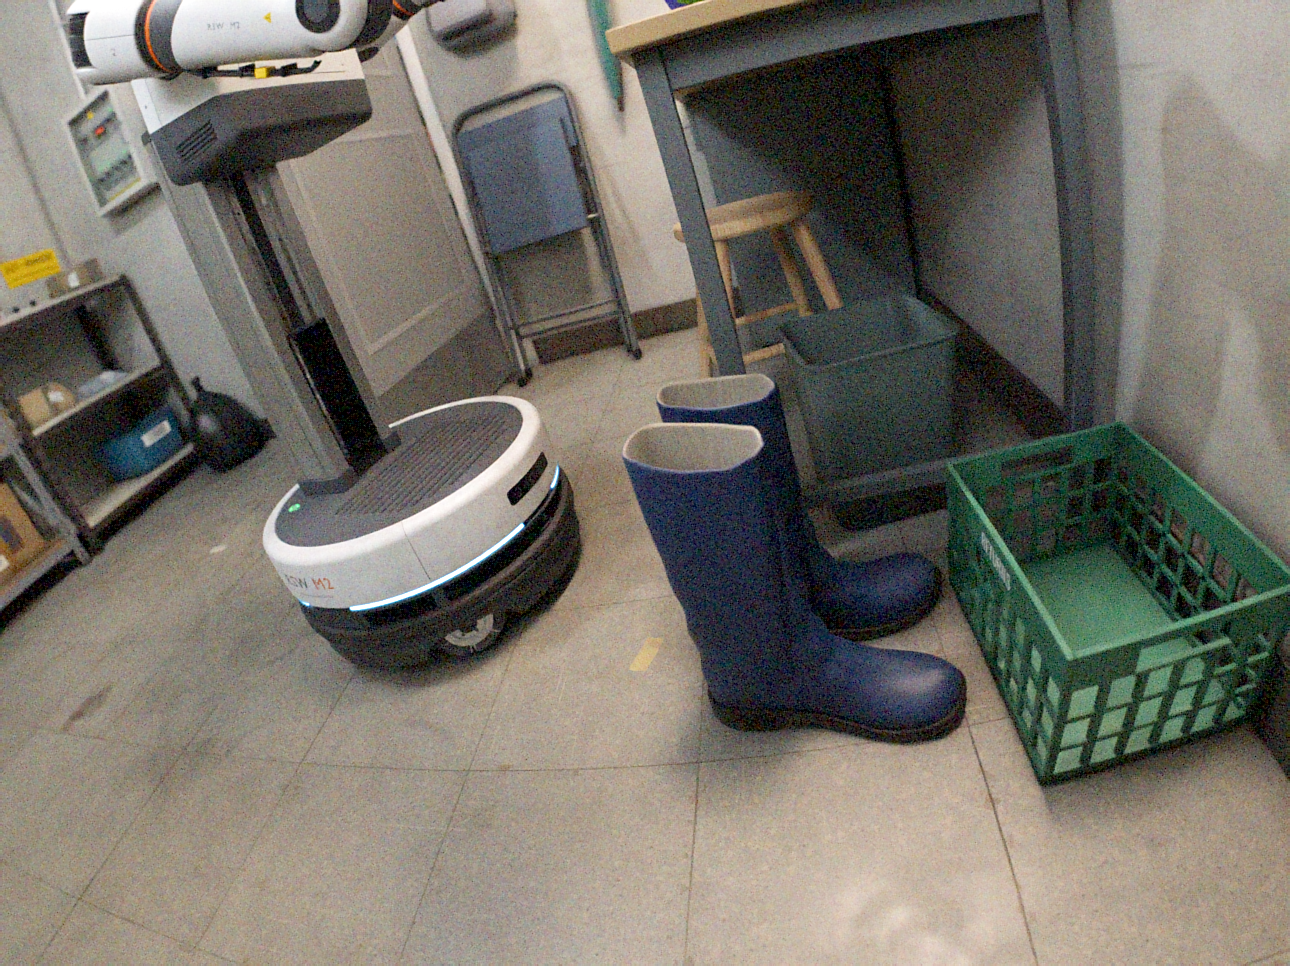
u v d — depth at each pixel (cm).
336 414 110.8
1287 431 38.3
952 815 50.4
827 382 81.1
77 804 79.3
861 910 45.6
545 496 99.0
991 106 83.1
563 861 58.5
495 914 54.3
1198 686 42.7
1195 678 42.2
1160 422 58.9
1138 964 32.2
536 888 56.2
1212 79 37.0
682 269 204.3
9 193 202.8
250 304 85.9
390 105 172.6
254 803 74.5
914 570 74.8
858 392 81.7
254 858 65.6
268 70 53.9
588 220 187.8
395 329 160.9
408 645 87.3
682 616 88.6
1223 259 42.7
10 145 202.3
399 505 87.9
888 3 53.5
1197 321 48.7
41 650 136.6
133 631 131.9
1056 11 50.1
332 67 77.6
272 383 92.8
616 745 71.1
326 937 54.3
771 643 60.1
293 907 58.3
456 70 182.1
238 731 89.6
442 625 86.2
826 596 72.6
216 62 53.3
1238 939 29.7
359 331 146.0
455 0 153.1
